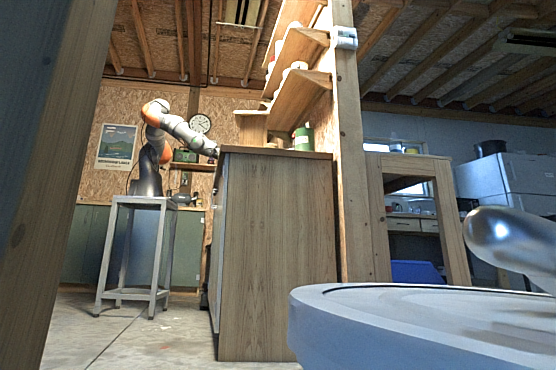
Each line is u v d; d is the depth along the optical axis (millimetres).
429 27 3259
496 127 4912
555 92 4504
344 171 1499
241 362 1262
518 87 4507
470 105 4804
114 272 3099
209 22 3411
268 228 1445
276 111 2190
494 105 4907
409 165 1587
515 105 5005
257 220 1450
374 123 4665
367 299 174
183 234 3289
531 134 4949
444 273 3860
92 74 464
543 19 3125
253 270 1381
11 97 337
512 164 3750
